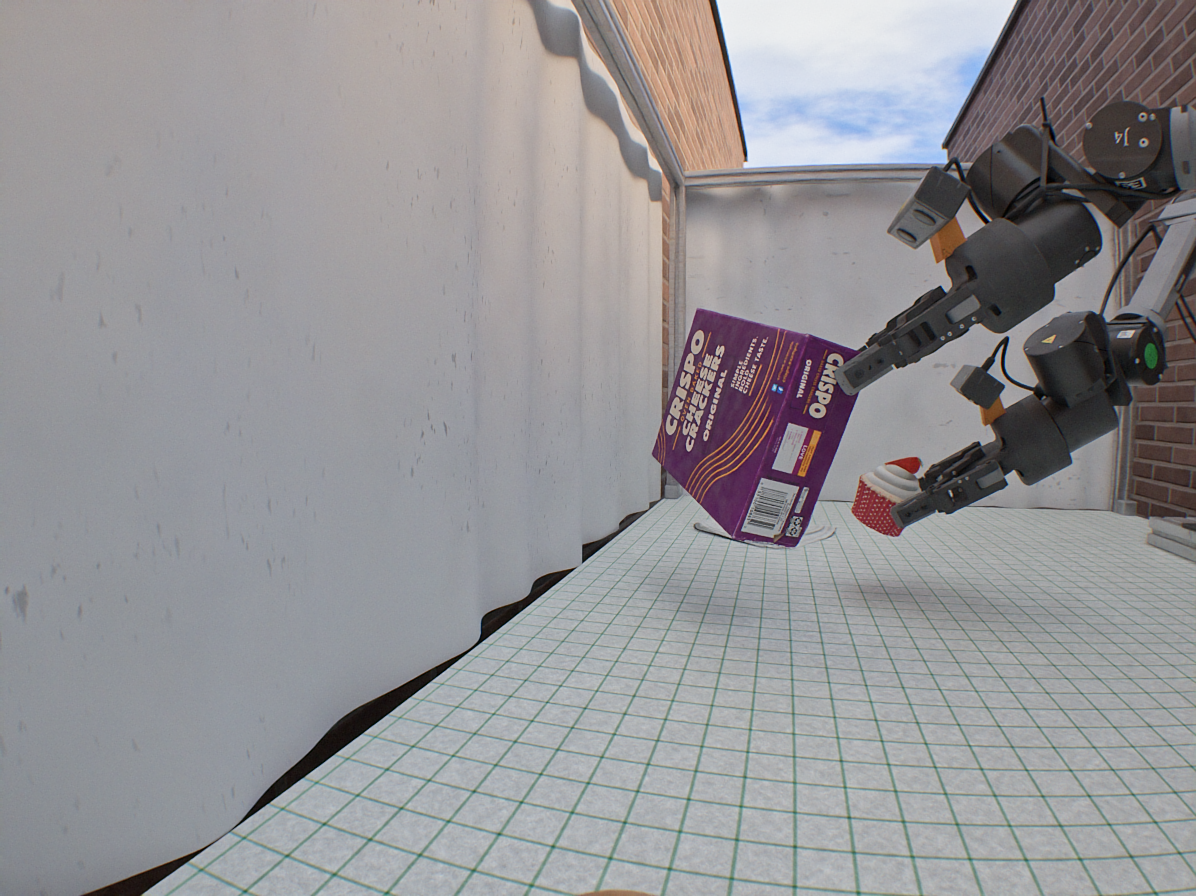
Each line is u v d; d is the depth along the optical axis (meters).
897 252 1.134
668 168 1.120
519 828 0.250
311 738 0.304
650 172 1.108
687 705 0.368
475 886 0.212
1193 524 0.649
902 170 1.077
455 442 0.432
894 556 0.738
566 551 0.685
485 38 0.465
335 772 0.283
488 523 0.533
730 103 3.555
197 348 0.226
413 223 0.381
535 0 0.552
